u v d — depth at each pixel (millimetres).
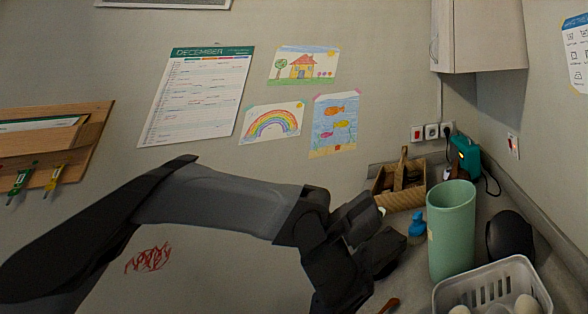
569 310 481
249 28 1151
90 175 852
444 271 554
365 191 447
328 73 1208
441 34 954
